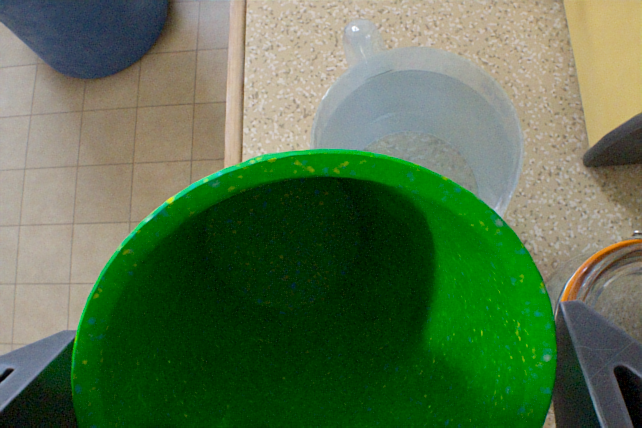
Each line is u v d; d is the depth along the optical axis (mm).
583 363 112
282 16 542
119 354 126
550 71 516
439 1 536
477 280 139
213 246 211
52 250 1413
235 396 171
